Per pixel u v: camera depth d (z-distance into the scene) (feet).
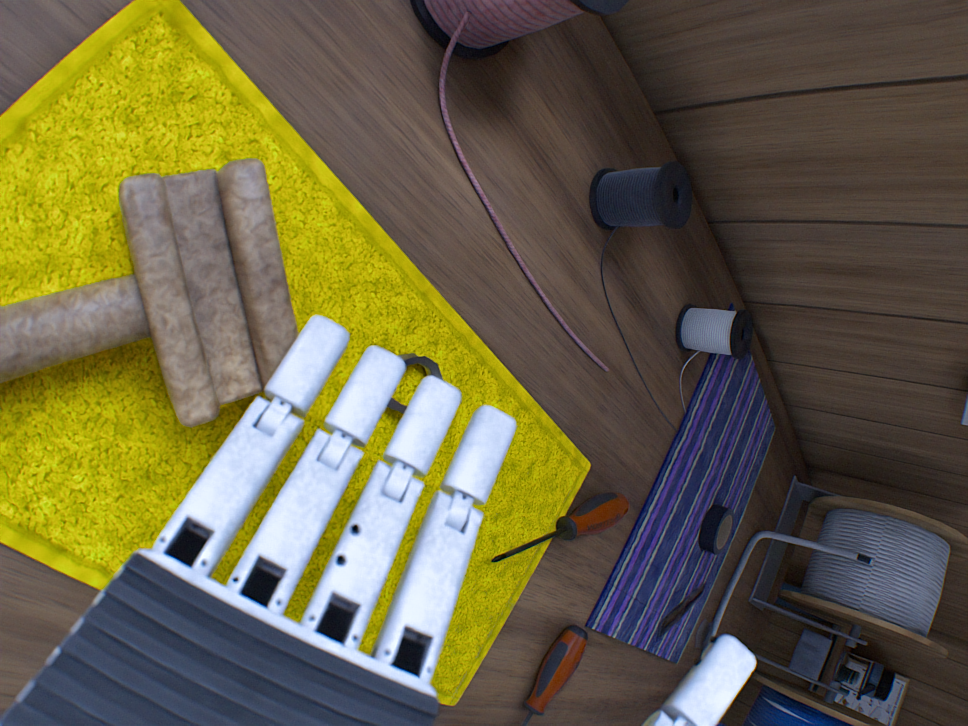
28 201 0.475
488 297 0.982
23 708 0.206
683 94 1.259
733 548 2.189
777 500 2.580
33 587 0.525
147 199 0.447
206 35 0.574
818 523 4.127
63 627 0.551
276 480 0.731
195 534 0.384
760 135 1.245
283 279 0.546
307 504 0.430
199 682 0.269
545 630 1.271
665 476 1.569
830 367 2.015
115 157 0.533
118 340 0.492
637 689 1.749
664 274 1.412
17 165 0.461
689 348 1.519
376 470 0.483
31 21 0.448
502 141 0.952
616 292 1.264
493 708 1.178
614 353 1.293
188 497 0.391
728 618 2.355
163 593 0.304
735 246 1.690
